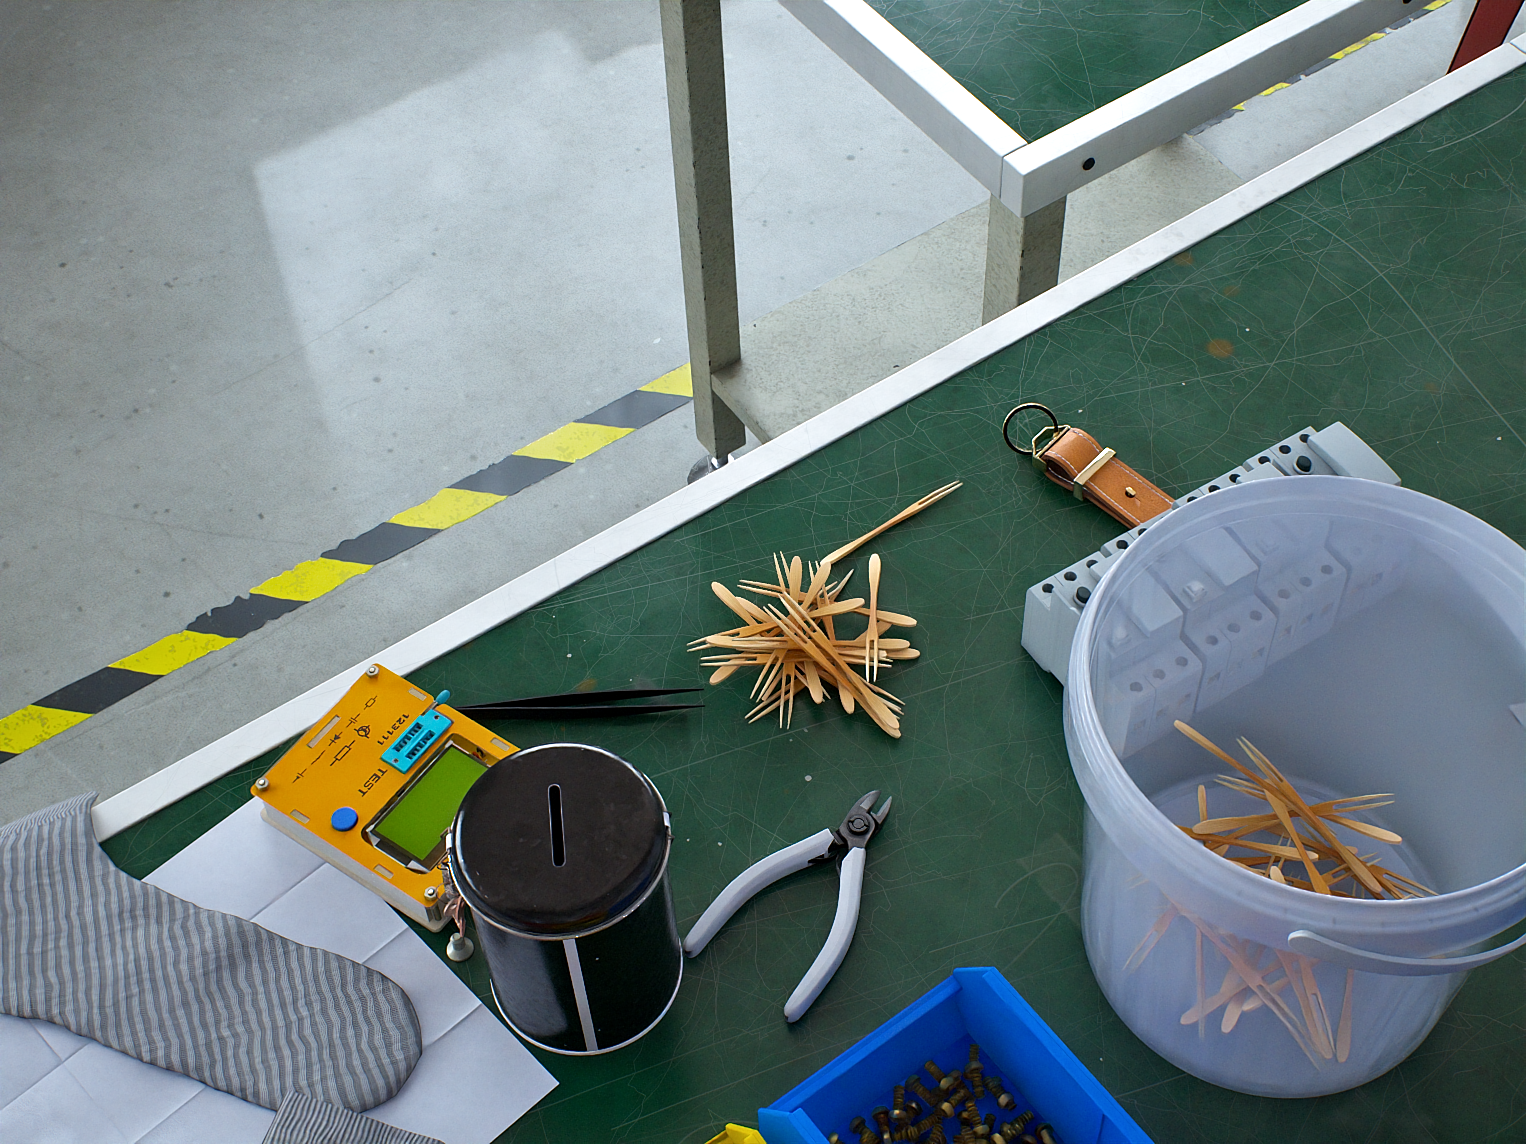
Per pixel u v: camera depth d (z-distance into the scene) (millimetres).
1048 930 965
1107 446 1135
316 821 983
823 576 1065
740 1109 918
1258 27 1333
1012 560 1091
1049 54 1326
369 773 998
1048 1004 943
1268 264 1211
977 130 1285
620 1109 920
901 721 1035
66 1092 933
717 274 1859
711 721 1038
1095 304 1197
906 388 1162
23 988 958
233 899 987
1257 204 1239
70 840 1002
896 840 995
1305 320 1184
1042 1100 897
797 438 1143
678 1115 918
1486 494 1107
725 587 1087
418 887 960
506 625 1077
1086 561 1030
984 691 1044
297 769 1000
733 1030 941
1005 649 1058
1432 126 1276
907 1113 905
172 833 1011
